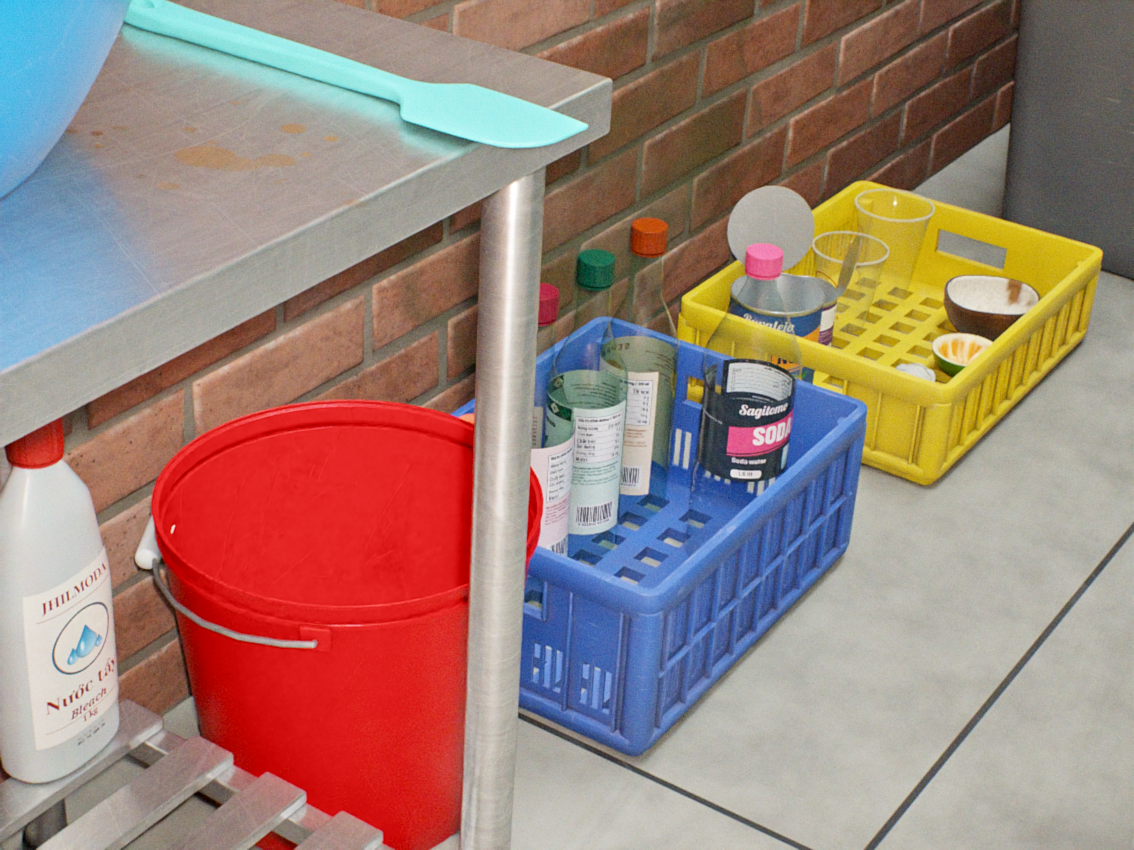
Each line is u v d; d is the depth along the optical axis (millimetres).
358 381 1766
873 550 1962
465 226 1829
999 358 2106
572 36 1885
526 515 1115
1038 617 1876
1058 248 2347
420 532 1651
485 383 1064
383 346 1784
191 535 1558
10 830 1296
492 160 930
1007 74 2927
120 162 875
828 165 2482
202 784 1348
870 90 2518
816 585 1903
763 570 1757
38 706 1295
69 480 1265
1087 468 2122
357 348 1744
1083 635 1855
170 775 1344
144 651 1633
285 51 979
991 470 2108
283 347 1654
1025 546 1983
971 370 2044
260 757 1478
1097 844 1603
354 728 1442
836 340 2335
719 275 2209
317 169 880
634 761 1663
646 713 1633
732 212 2175
